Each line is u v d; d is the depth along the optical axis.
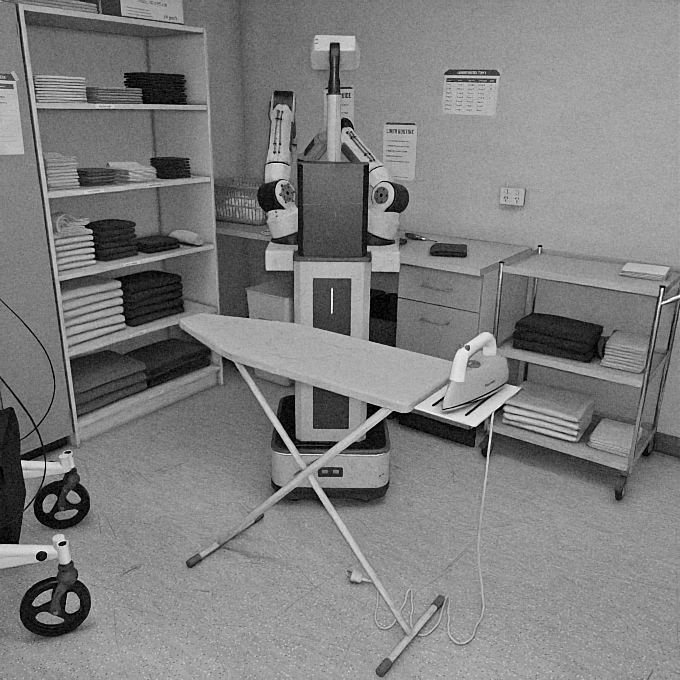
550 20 2.969
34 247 2.766
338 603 2.183
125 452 3.110
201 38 3.260
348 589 2.247
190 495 2.775
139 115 3.547
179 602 2.178
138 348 3.779
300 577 2.301
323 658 1.965
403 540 2.505
